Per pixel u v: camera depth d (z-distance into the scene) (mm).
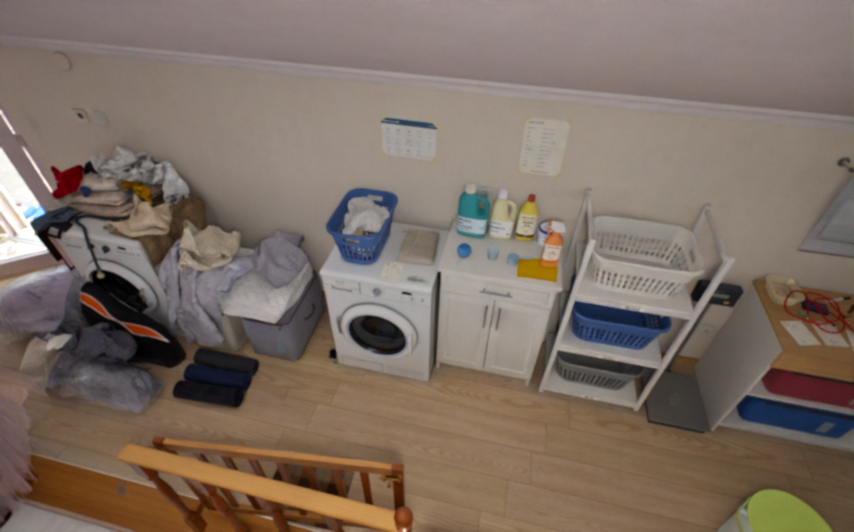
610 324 2313
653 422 2635
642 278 2111
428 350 2605
